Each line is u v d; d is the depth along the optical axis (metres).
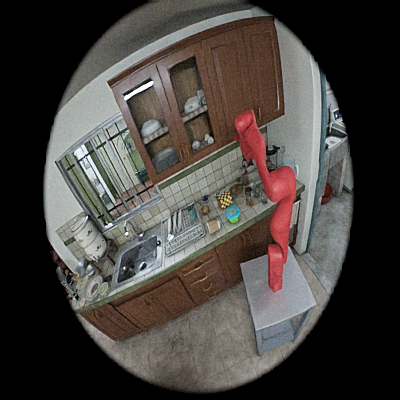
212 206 1.612
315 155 1.125
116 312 1.383
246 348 1.306
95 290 1.319
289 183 0.467
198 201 1.777
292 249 1.826
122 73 0.837
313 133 1.030
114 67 1.060
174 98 0.996
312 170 1.184
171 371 1.354
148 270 1.311
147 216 1.678
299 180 1.369
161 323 1.659
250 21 0.885
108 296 1.246
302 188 1.311
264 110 1.196
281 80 1.121
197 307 1.789
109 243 1.577
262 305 0.852
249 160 0.881
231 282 1.653
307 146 1.134
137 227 1.701
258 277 0.983
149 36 0.921
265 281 0.946
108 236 1.647
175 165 1.190
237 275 1.628
